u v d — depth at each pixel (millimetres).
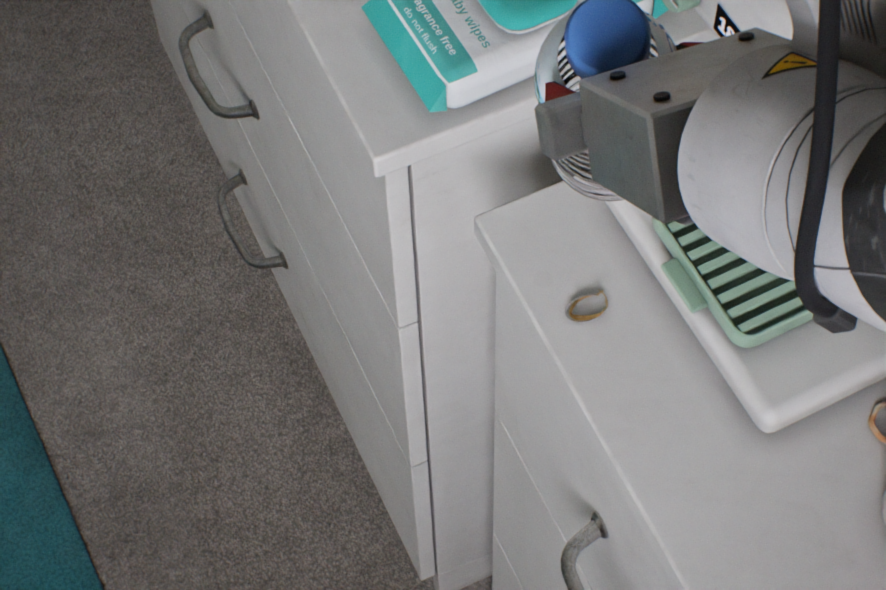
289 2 1180
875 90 513
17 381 2027
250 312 2072
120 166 2192
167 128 2223
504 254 1101
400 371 1404
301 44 1258
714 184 543
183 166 2190
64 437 1986
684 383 1049
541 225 1113
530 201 1123
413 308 1317
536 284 1089
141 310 2076
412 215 1213
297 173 1523
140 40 2304
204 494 1944
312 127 1353
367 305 1435
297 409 2000
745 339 1011
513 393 1262
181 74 2129
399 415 1502
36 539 1908
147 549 1909
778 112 524
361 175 1232
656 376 1052
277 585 1884
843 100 511
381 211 1212
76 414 2002
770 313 1016
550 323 1073
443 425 1511
